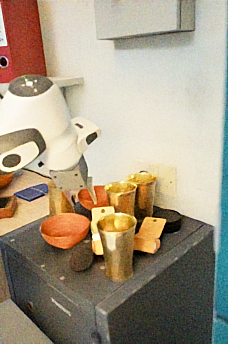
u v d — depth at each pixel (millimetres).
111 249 627
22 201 1142
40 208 1078
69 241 740
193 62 764
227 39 249
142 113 920
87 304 614
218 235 306
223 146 277
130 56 892
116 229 685
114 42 918
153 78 858
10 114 502
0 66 971
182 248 752
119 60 924
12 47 951
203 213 869
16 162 530
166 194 943
